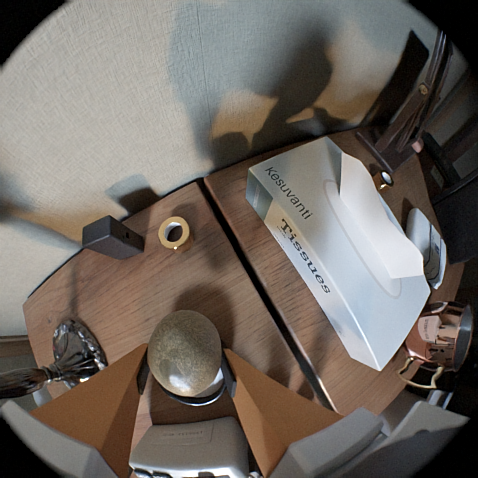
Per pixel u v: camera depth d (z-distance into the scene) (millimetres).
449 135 395
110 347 139
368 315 105
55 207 109
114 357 136
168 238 176
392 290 110
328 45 84
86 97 59
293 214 128
